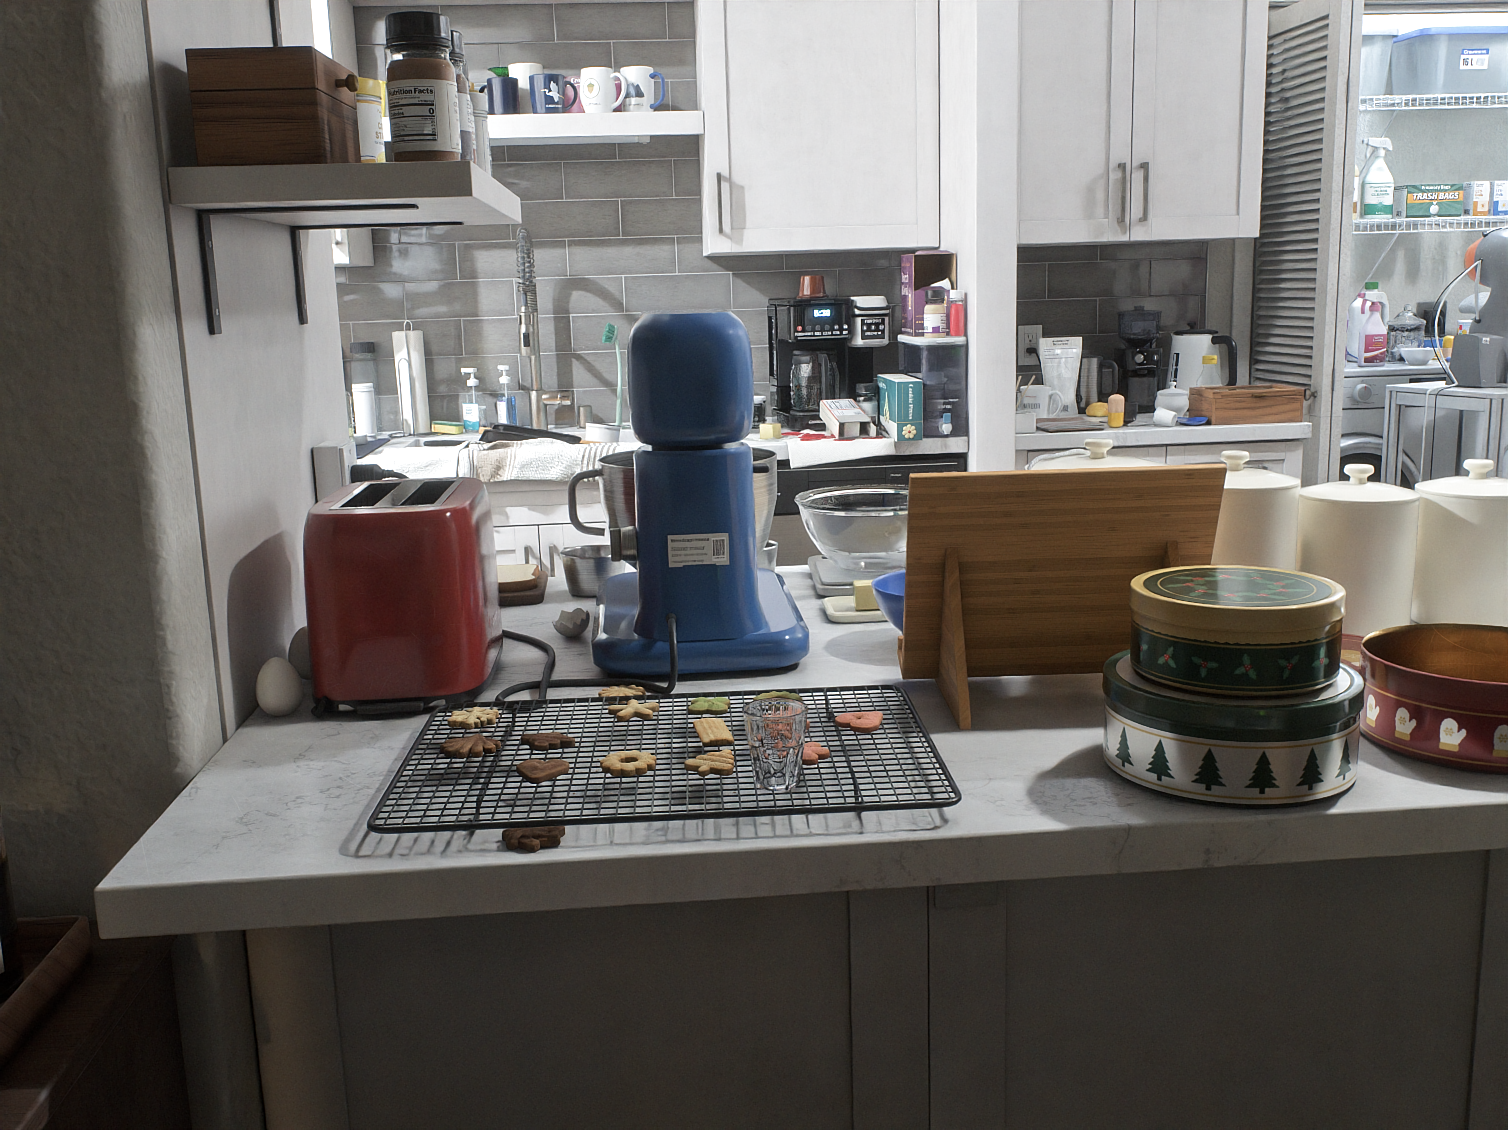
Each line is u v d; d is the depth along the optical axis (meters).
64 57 1.030
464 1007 1.296
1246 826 0.991
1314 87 3.674
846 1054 1.338
